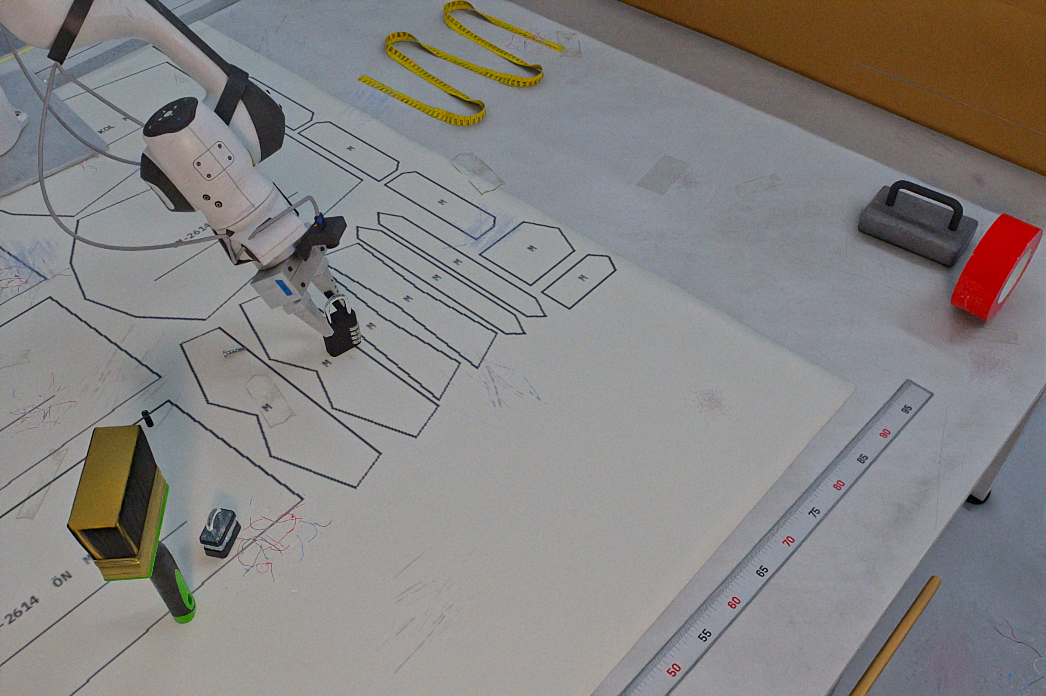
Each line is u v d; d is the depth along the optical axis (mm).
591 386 1231
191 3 1892
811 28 1620
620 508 1110
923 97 1557
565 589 1044
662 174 1511
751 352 1263
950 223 1354
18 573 1071
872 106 1619
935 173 1499
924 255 1368
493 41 1778
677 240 1410
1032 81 1427
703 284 1349
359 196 1491
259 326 1313
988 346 1262
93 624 1029
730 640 1002
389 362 1265
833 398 1210
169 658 1002
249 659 999
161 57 1765
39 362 1277
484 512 1111
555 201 1474
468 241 1417
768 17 1661
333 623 1024
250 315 1327
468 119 1598
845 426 1181
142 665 997
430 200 1481
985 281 1214
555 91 1667
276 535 1096
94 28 1097
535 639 1007
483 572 1060
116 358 1279
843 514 1099
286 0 1892
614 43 1765
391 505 1119
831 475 1133
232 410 1217
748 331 1288
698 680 975
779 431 1178
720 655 992
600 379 1238
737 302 1324
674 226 1430
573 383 1235
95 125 1629
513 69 1715
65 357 1282
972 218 1375
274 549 1084
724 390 1222
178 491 1138
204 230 1446
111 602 1045
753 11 1673
